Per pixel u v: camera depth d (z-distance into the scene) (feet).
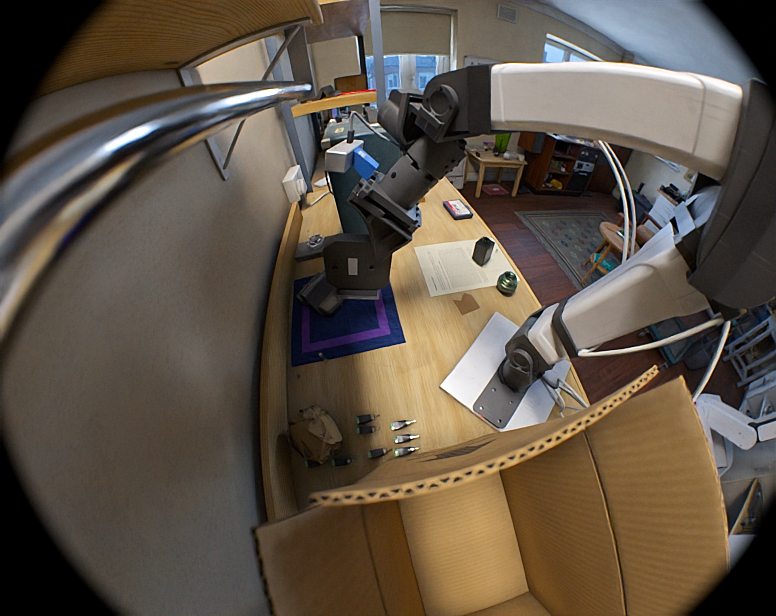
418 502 0.864
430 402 1.201
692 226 0.202
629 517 0.198
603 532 0.245
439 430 1.104
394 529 0.566
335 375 1.311
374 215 0.883
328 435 0.938
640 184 6.743
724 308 0.166
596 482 0.319
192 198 0.725
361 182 0.813
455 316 1.526
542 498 0.531
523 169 7.738
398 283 1.713
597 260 4.852
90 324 0.247
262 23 0.386
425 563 0.653
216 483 0.533
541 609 0.315
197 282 0.765
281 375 1.233
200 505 0.407
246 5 0.228
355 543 0.256
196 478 0.456
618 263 5.844
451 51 4.671
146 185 0.443
